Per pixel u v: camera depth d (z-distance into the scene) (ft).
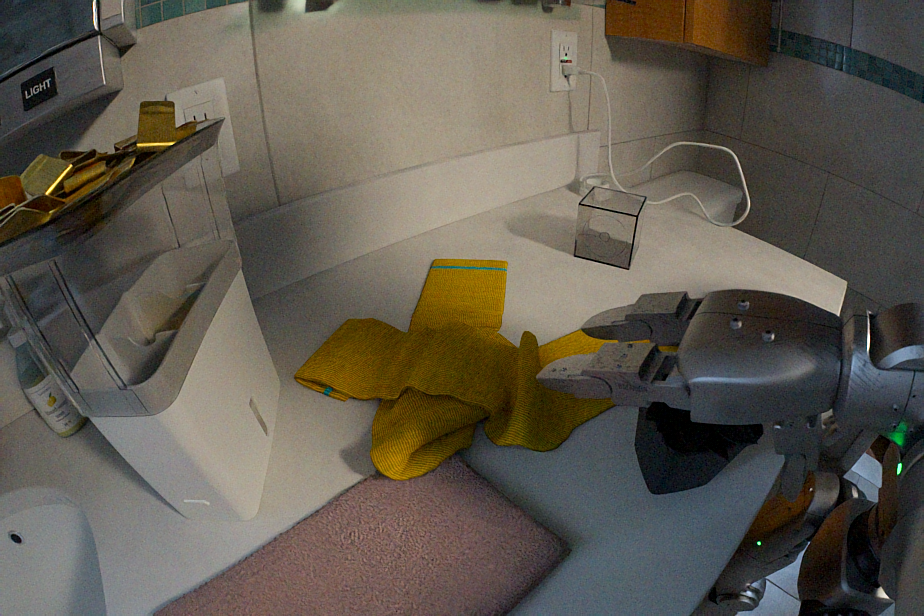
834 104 2.560
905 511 0.316
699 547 0.734
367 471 0.934
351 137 1.611
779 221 3.495
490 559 0.725
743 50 2.385
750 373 0.513
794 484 0.621
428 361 1.105
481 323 1.380
